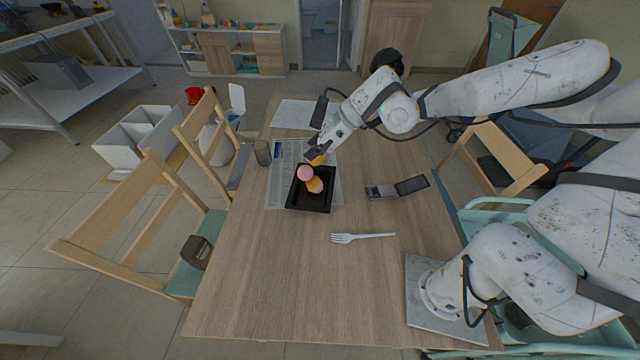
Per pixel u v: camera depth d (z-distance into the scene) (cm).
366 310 56.1
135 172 74.7
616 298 26.8
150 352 106.9
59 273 131.5
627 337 55.0
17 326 113.4
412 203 79.2
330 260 64.8
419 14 255.3
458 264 44.0
